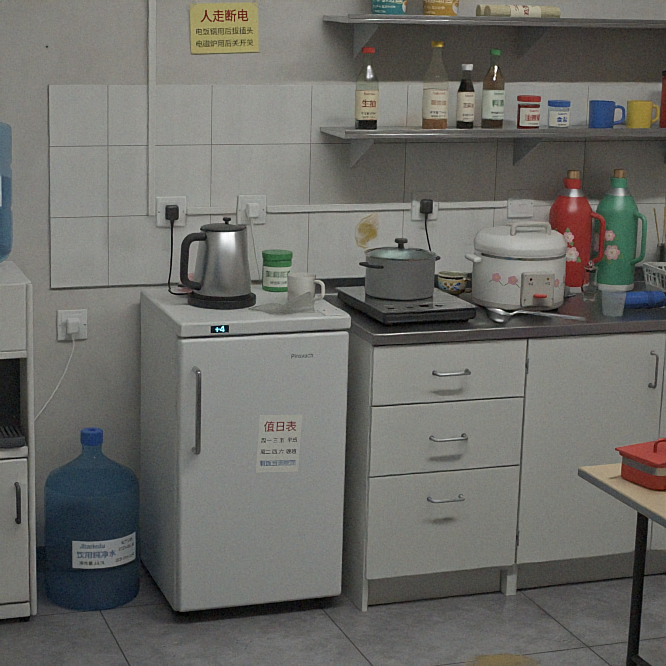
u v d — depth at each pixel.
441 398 4.500
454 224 5.000
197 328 4.268
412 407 4.477
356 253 4.915
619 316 4.701
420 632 4.448
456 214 4.995
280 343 4.355
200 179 4.707
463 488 4.583
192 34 4.612
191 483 4.358
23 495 4.348
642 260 5.244
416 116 4.883
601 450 4.706
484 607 4.635
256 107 4.715
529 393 4.588
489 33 4.912
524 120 4.834
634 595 3.552
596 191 5.136
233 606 4.481
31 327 4.258
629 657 3.585
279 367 4.369
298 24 4.711
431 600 4.676
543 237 4.672
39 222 4.588
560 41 4.994
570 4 4.979
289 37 4.711
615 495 3.390
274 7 4.677
